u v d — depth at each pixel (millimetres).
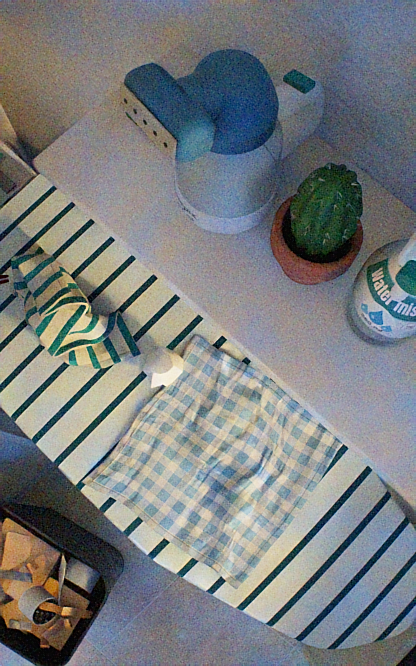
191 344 903
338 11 375
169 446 863
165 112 330
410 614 783
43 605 1166
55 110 1053
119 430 871
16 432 1240
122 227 502
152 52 620
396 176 484
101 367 895
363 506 833
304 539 822
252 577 808
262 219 494
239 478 839
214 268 490
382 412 455
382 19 350
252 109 358
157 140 346
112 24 629
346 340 471
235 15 464
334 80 444
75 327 857
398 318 393
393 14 339
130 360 901
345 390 460
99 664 1547
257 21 450
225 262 492
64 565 1173
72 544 1287
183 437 866
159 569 1630
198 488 844
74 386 891
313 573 807
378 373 463
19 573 1174
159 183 514
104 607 1599
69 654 1149
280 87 425
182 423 872
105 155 523
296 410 873
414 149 438
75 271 943
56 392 889
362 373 464
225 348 903
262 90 354
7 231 966
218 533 823
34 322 848
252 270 489
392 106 417
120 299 928
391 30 353
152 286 933
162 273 490
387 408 455
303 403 466
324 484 844
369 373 464
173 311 921
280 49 461
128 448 862
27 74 1001
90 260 948
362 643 775
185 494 841
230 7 459
